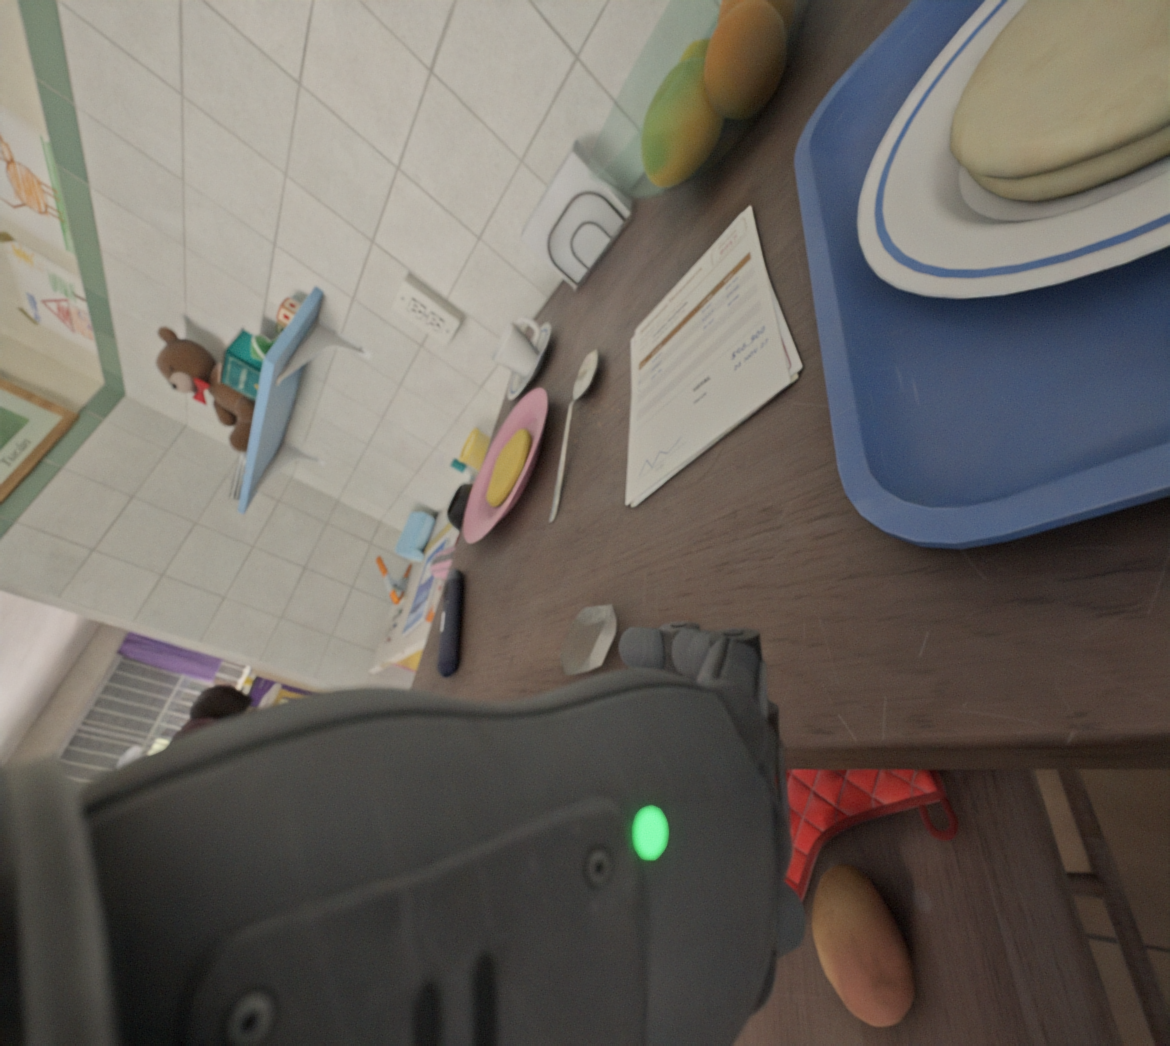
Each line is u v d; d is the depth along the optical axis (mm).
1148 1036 514
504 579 499
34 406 1223
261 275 962
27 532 1150
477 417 1192
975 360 183
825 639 190
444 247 853
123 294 1060
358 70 668
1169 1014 399
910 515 159
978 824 351
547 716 60
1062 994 291
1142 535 130
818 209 271
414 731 51
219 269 969
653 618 281
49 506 1187
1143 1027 519
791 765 201
